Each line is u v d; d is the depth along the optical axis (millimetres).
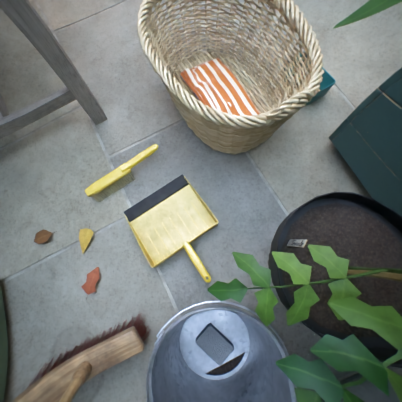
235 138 658
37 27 533
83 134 884
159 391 461
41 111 728
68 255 765
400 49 884
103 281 736
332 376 318
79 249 768
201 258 733
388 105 538
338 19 948
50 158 867
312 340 649
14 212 819
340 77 878
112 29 1026
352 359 292
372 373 283
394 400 573
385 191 646
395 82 516
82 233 759
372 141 609
